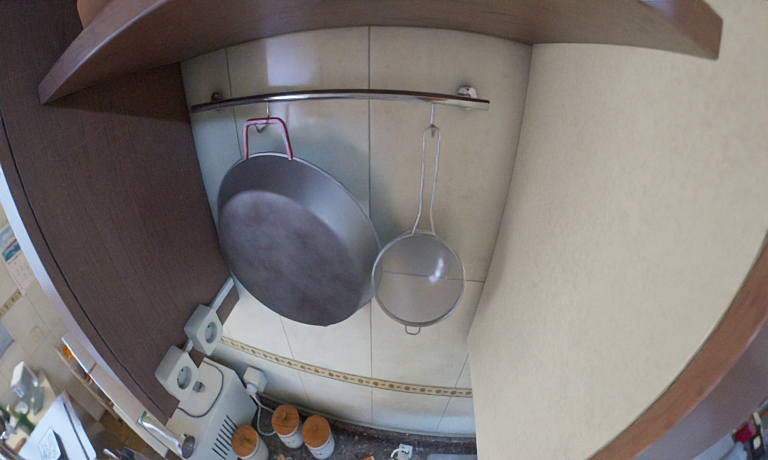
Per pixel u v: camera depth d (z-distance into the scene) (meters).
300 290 0.419
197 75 0.346
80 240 0.190
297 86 0.340
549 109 0.230
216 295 0.498
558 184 0.216
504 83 0.292
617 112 0.126
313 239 0.342
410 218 0.411
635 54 0.099
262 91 0.349
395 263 0.419
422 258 0.413
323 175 0.330
